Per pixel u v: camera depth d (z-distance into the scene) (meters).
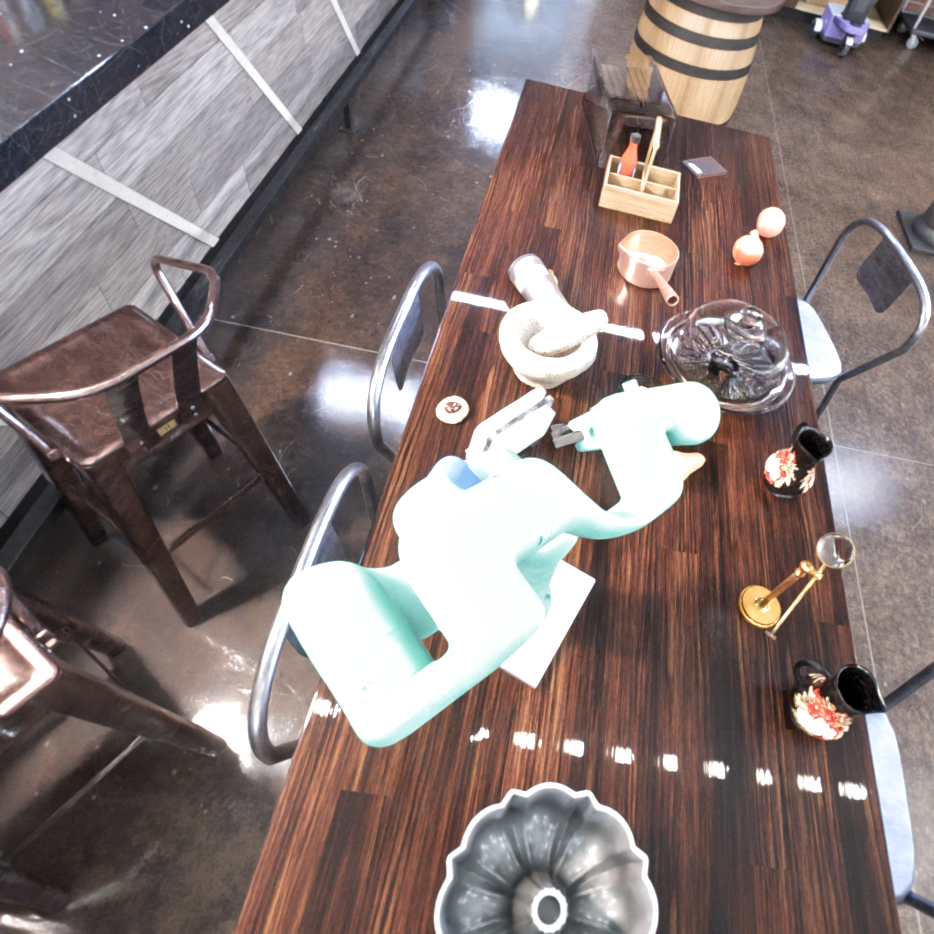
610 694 0.982
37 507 1.668
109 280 1.988
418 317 1.422
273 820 0.810
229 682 1.696
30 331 1.719
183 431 1.391
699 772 0.938
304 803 0.827
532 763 0.904
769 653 1.069
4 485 1.735
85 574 1.791
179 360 1.158
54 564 1.791
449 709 0.927
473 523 0.541
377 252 2.813
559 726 0.941
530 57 4.226
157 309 2.268
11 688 0.986
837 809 0.941
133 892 1.409
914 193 4.071
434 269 1.449
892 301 1.811
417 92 3.693
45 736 1.550
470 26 4.342
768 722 1.000
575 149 1.916
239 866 1.471
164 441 1.362
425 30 4.184
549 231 1.651
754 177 2.013
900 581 2.281
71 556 1.813
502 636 0.509
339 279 2.671
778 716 1.009
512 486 0.580
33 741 1.539
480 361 1.341
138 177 2.026
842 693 1.006
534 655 0.982
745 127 4.187
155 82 2.015
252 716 0.847
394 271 2.760
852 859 0.905
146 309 2.205
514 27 4.460
